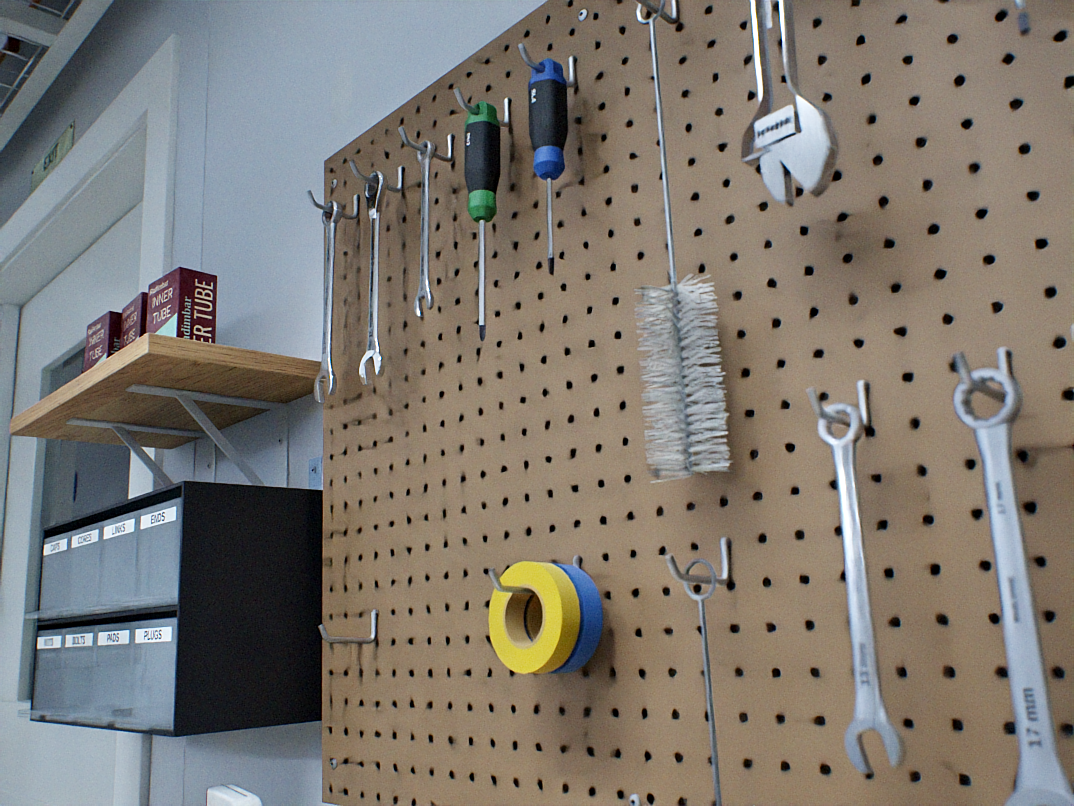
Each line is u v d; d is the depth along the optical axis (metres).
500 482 0.752
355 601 0.880
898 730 0.497
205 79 1.364
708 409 0.590
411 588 0.820
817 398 0.494
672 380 0.592
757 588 0.569
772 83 0.606
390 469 0.875
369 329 0.849
